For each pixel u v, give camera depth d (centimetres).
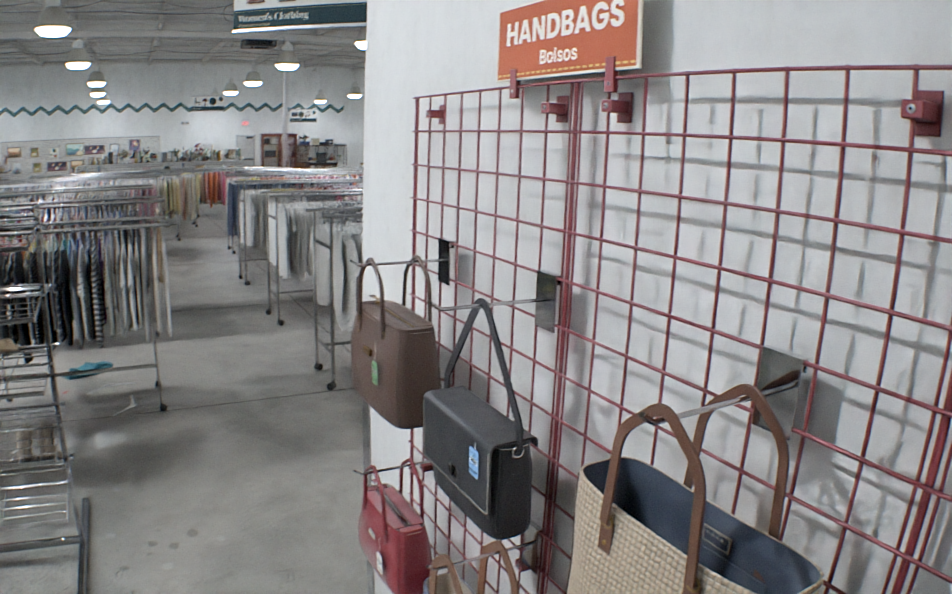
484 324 137.4
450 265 140.2
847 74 59.5
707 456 85.3
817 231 68.4
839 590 63.0
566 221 104.7
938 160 54.9
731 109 73.4
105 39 2051.2
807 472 71.1
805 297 70.5
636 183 94.1
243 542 316.3
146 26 1770.3
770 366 70.5
